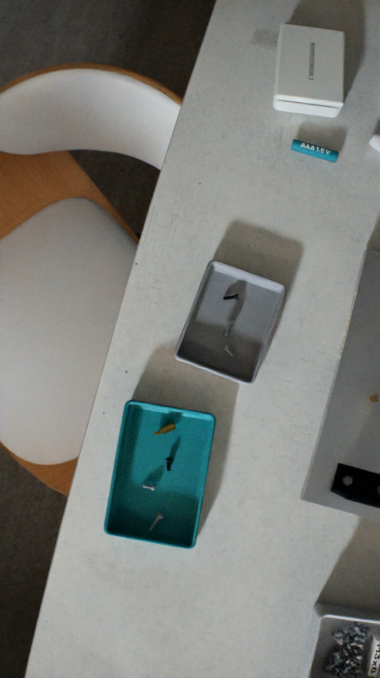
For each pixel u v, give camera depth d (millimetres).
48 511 1276
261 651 391
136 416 416
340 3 479
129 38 1476
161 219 443
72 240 871
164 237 441
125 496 407
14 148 768
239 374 421
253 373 411
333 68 439
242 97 461
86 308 846
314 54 442
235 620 395
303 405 420
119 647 391
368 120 458
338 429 404
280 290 428
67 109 714
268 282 422
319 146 444
